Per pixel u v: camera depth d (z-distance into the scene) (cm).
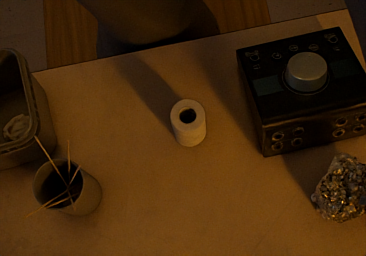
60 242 60.0
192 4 68.1
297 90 56.8
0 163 59.4
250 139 62.1
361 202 53.3
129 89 65.3
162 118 63.8
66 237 60.2
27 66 57.3
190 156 62.0
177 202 60.4
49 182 56.8
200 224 59.4
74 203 52.2
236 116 63.1
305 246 57.7
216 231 59.0
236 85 64.4
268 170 60.7
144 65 66.2
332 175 55.5
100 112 64.7
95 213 60.8
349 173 54.8
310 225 58.4
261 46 61.7
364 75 56.7
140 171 61.9
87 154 63.1
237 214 59.4
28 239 60.5
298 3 157.6
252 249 58.1
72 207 53.1
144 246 59.1
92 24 89.0
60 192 61.1
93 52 87.3
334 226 58.2
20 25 163.0
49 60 87.5
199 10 71.7
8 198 62.2
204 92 64.4
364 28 15.8
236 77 64.7
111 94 65.3
